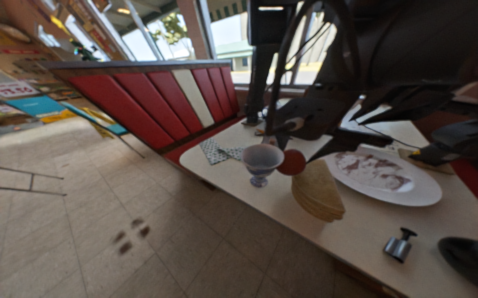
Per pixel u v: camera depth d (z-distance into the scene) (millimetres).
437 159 274
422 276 152
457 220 200
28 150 1718
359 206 228
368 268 160
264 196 256
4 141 2024
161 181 1095
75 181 1157
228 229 742
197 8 917
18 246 730
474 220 198
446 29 52
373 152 334
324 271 572
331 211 166
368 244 181
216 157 368
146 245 698
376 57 77
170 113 747
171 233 742
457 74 58
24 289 579
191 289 549
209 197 933
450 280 148
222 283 559
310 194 181
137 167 1276
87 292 559
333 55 82
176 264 622
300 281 550
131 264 632
